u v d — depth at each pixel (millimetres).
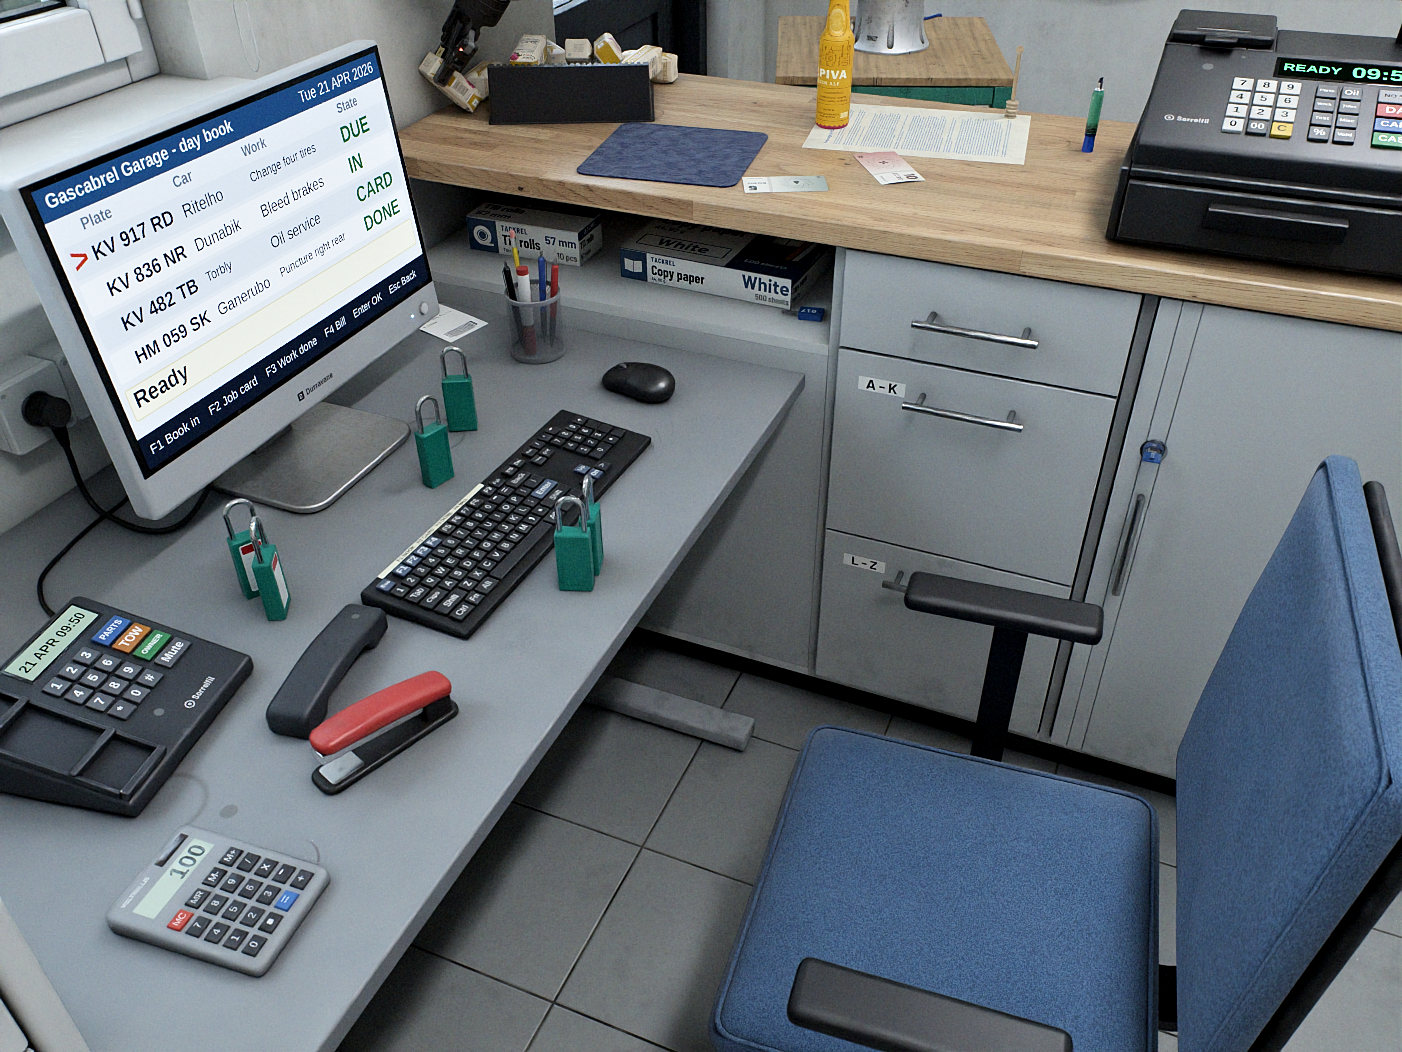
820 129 1874
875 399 1712
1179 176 1423
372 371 1696
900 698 2029
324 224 1401
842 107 1853
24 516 1409
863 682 2043
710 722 2089
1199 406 1526
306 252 1381
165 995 903
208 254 1249
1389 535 1004
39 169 1071
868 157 1762
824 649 2036
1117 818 1380
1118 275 1460
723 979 1229
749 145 1809
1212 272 1426
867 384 1703
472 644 1221
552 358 1713
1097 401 1577
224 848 993
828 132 1862
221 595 1289
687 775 2042
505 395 1638
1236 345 1463
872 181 1686
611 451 1495
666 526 1386
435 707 1116
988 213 1585
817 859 1339
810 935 1249
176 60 1516
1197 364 1496
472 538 1340
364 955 929
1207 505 1599
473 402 1539
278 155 1318
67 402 1339
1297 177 1390
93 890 981
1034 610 1366
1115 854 1337
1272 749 999
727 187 1672
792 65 2167
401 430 1542
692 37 3038
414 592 1257
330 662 1145
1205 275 1421
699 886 1857
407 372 1693
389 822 1034
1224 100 1455
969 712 1983
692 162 1749
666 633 2200
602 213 2132
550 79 1873
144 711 1099
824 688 2186
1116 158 1752
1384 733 796
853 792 1413
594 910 1823
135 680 1122
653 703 2128
